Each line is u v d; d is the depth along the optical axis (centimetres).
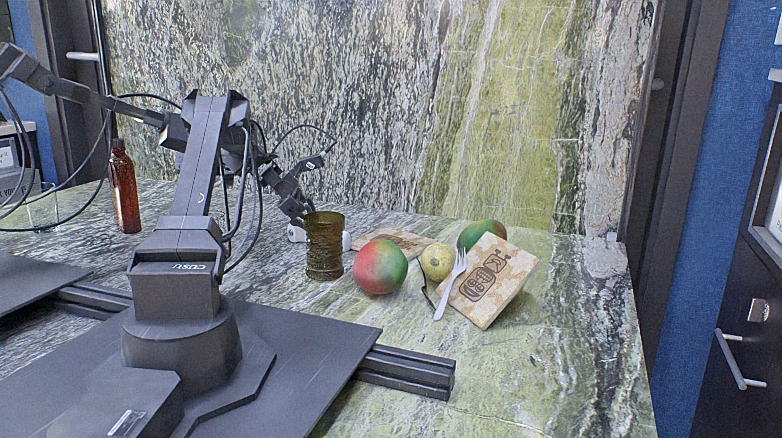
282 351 72.0
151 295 61.8
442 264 99.1
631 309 96.3
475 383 74.2
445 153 138.3
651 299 134.3
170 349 59.0
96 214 137.4
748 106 116.9
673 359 138.1
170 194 156.1
